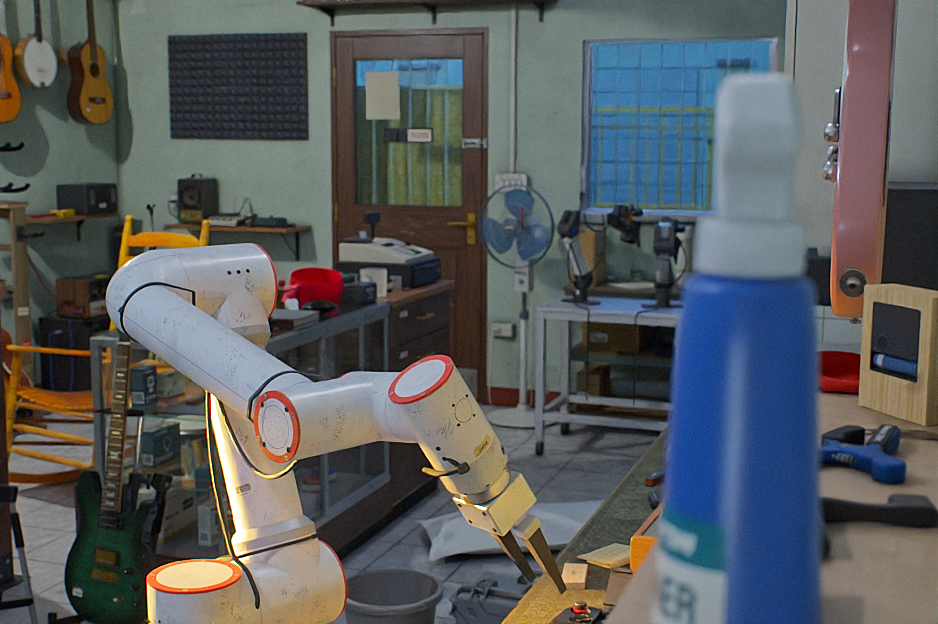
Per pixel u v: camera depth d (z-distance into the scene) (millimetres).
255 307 1678
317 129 7066
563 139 6601
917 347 953
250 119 7171
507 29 6620
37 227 6865
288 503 1651
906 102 2359
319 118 7052
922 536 690
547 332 6778
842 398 1049
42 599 4046
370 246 4957
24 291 6330
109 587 3409
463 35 6707
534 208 6706
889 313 981
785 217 385
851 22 1227
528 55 6602
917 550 667
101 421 3832
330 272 4445
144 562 3360
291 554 1624
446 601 4049
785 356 384
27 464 5675
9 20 6566
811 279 4242
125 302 1542
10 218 6218
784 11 6144
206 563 1602
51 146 6941
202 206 7147
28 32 6712
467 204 6831
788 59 2419
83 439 4907
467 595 3192
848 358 1098
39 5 6572
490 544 4389
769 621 391
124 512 3410
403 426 1351
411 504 5048
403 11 6799
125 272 1583
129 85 7433
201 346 1442
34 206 6832
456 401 1326
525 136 6668
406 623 3250
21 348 5152
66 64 6995
